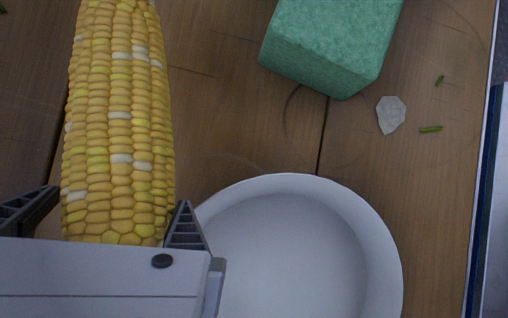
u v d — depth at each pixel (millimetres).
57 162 256
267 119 310
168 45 286
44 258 117
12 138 248
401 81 359
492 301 461
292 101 319
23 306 101
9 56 250
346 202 297
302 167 318
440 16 380
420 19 371
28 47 254
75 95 192
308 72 287
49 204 179
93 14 206
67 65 261
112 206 179
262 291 296
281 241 304
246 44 307
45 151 254
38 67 255
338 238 322
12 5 252
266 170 307
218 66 298
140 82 202
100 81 193
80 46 204
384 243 300
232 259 289
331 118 330
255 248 296
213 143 293
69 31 263
